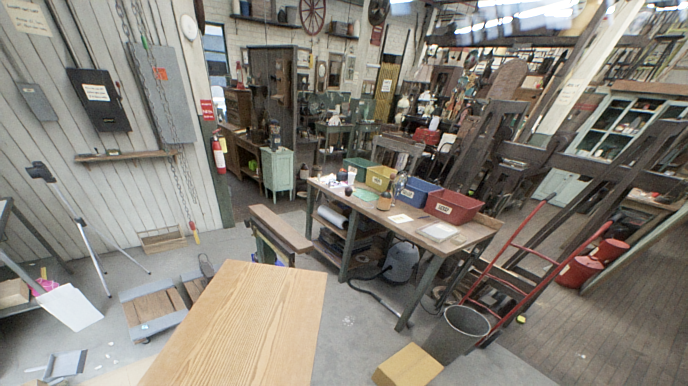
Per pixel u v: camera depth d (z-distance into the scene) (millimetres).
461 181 3642
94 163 2193
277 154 3499
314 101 6668
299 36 5572
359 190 2192
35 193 2113
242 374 680
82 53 1781
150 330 1824
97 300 2200
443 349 1791
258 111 3670
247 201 4020
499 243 3539
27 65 1689
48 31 1649
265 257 1530
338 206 2583
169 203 2739
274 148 3556
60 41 1699
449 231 1656
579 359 2082
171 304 2042
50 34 1660
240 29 4972
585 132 4280
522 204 4536
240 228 3343
